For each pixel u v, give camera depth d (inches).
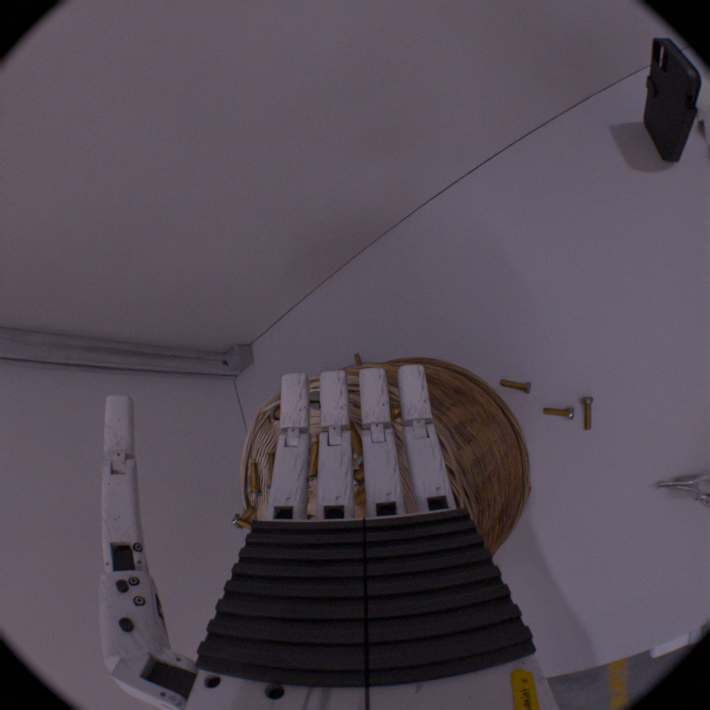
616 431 9.53
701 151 6.39
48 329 11.92
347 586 2.48
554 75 8.76
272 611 2.15
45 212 7.13
